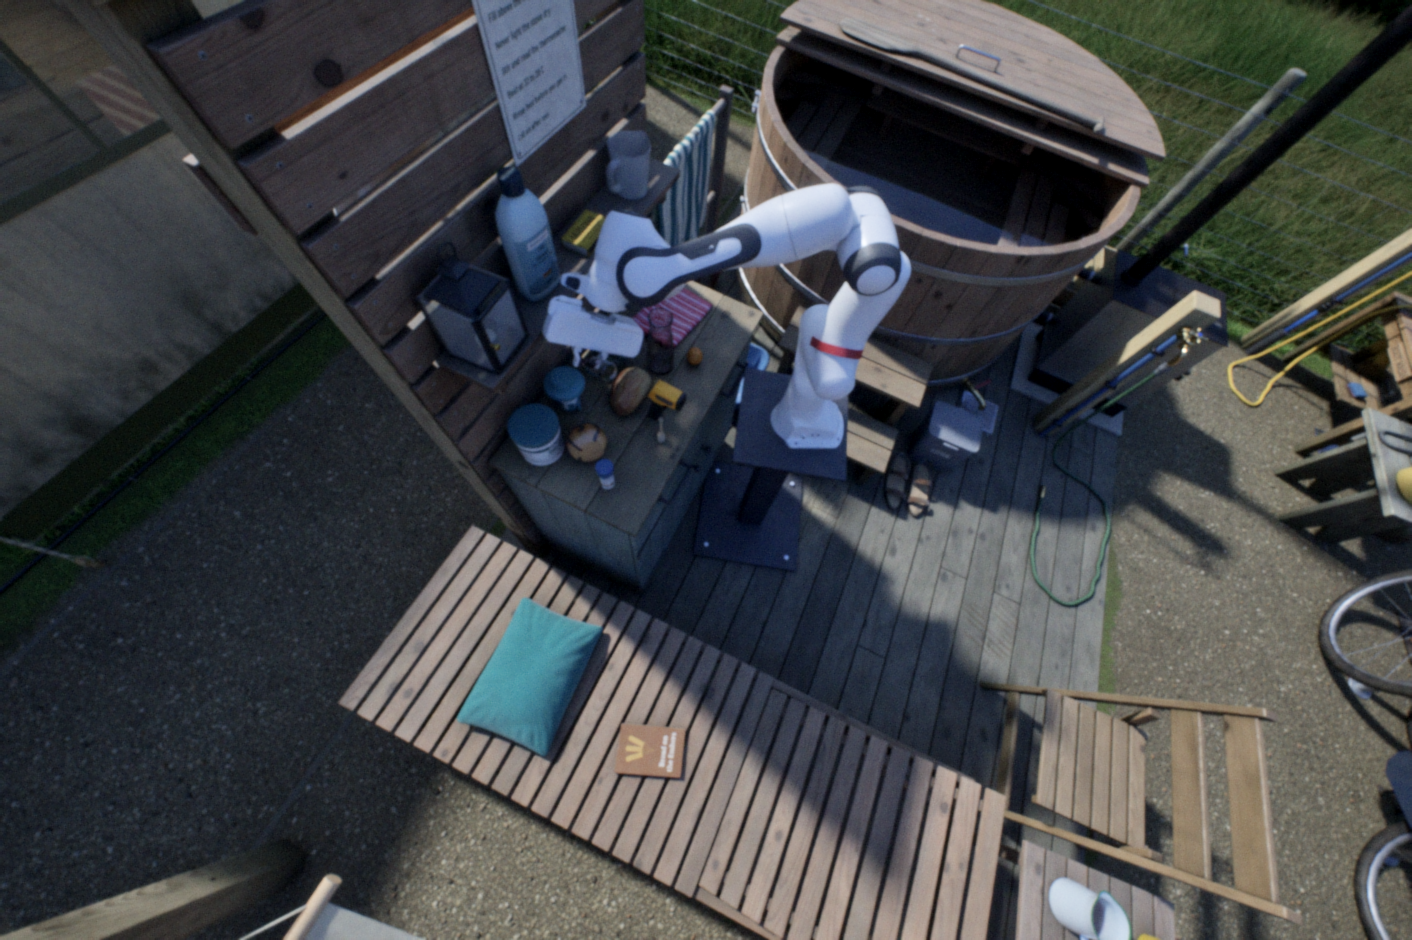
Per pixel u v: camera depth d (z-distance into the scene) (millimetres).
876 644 2080
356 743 1710
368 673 1527
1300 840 1964
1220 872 1879
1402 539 2633
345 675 1792
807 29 2176
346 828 1609
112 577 1832
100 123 1623
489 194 907
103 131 1636
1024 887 1386
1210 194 1963
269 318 2272
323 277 712
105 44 478
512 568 1716
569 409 1370
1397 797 1886
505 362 957
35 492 1792
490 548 1736
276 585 1890
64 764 1589
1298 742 2134
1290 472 2718
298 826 1596
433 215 815
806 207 838
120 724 1650
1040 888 1390
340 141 638
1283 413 2996
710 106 3615
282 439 2138
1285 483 2758
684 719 1583
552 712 1485
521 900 1588
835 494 2362
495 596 1670
